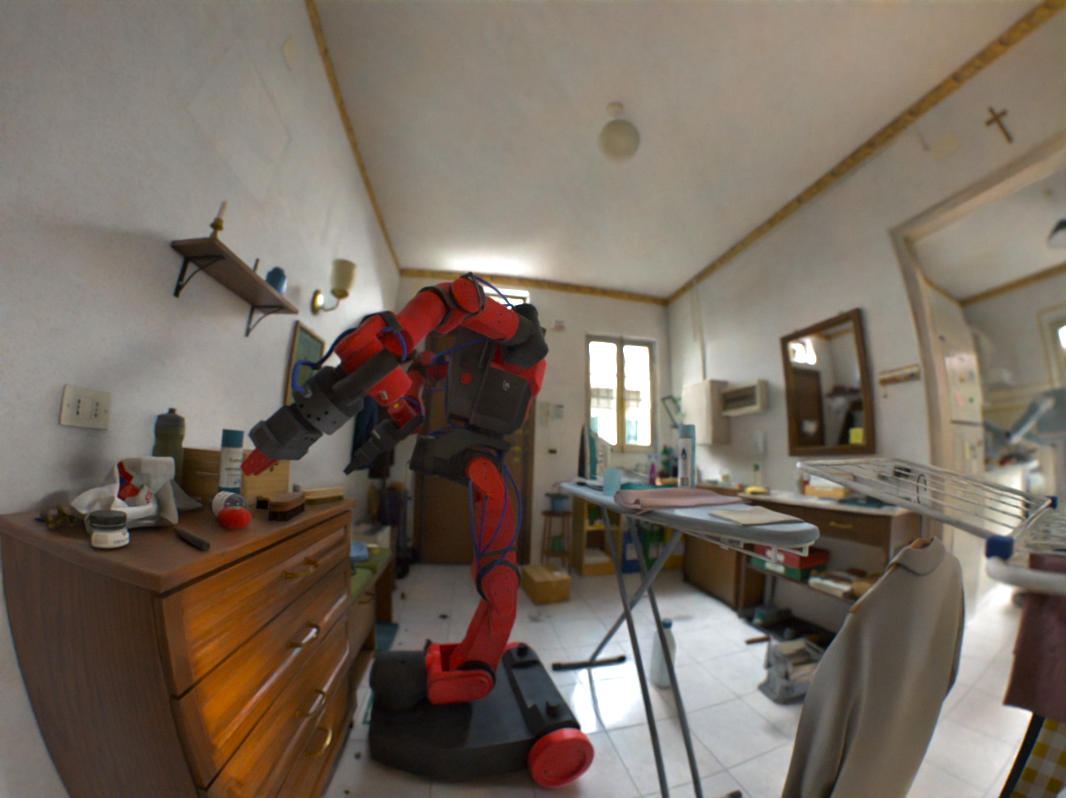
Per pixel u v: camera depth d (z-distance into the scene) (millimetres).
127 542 308
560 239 2566
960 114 642
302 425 441
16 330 250
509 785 718
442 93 1321
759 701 992
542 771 717
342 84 1200
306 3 736
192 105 509
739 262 2351
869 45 699
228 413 910
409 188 1998
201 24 407
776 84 1060
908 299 1109
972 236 1445
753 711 943
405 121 1473
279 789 392
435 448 962
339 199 1529
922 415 1071
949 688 311
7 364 239
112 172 371
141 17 255
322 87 1074
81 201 324
